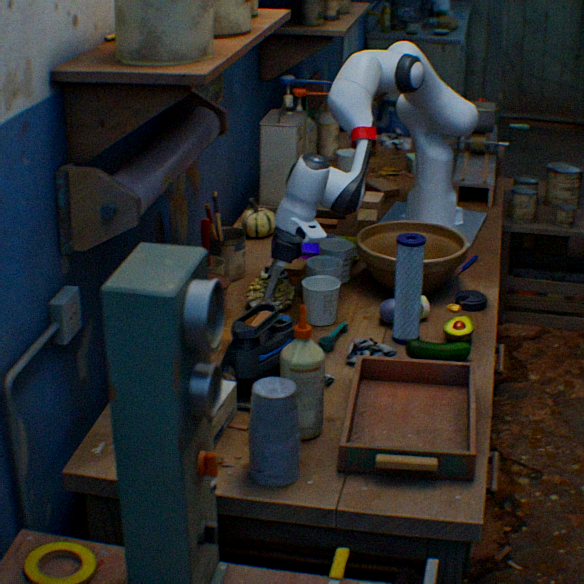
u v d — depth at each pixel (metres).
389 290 2.679
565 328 4.443
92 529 2.010
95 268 2.141
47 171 1.854
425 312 2.520
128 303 1.334
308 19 3.345
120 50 1.848
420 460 1.886
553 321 4.442
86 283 2.098
